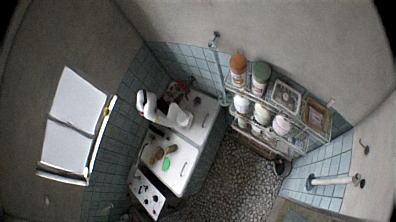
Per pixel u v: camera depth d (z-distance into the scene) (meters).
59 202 0.614
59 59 0.433
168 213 1.306
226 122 1.622
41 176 0.437
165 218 1.771
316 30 0.228
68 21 0.380
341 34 0.147
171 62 1.133
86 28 0.527
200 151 1.182
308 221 1.059
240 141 1.630
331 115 0.419
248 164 1.571
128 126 1.203
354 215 0.151
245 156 1.608
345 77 0.226
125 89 1.034
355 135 0.274
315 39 0.256
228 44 0.593
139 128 1.344
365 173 0.152
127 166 1.350
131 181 1.310
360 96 0.186
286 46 0.382
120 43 0.821
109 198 1.203
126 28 0.805
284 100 0.548
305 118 0.447
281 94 0.565
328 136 0.534
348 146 0.325
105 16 0.609
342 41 0.159
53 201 0.549
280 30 0.346
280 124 0.692
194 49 0.789
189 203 1.713
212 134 1.296
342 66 0.215
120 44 0.825
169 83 1.509
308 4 0.186
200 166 1.321
